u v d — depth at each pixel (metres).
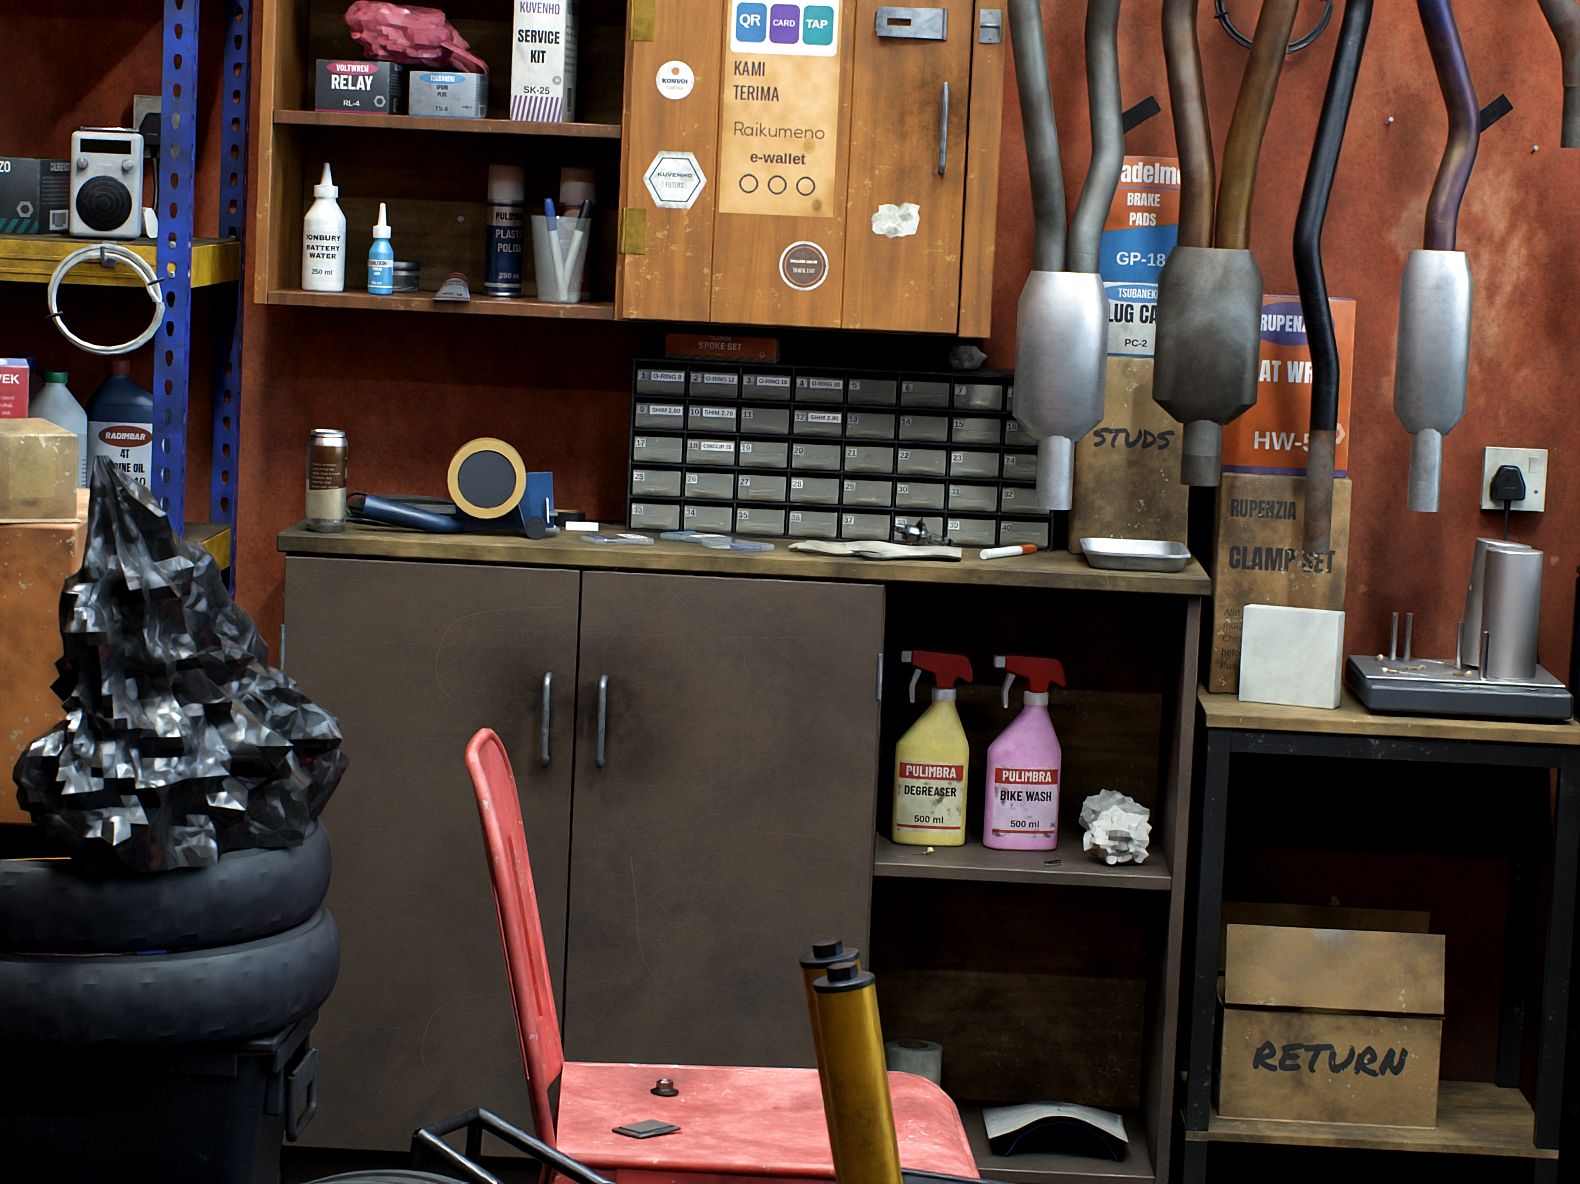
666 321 5.396
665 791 5.339
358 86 5.426
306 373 5.718
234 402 5.713
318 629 5.332
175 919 3.740
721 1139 4.139
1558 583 5.691
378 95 5.425
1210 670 5.532
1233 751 5.334
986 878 5.360
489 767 4.277
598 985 5.369
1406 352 5.302
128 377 5.727
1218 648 5.528
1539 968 5.749
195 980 3.743
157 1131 3.851
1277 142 5.639
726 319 5.371
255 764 3.771
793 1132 4.191
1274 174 5.644
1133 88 5.638
